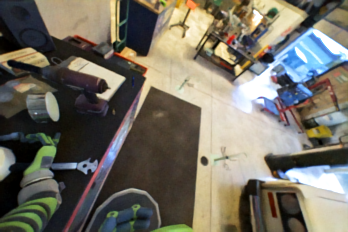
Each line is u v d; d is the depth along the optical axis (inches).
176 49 133.62
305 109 217.23
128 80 31.22
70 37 34.29
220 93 128.24
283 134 147.58
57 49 26.63
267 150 114.78
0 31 21.11
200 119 94.59
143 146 64.59
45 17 38.93
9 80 19.84
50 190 12.73
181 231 20.50
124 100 27.82
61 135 19.46
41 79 22.18
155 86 90.91
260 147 112.05
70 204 16.14
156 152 66.10
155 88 89.61
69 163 17.80
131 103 28.25
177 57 125.97
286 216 42.93
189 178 67.01
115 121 24.53
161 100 86.38
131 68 40.20
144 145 65.09
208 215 61.77
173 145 72.83
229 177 79.55
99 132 22.22
